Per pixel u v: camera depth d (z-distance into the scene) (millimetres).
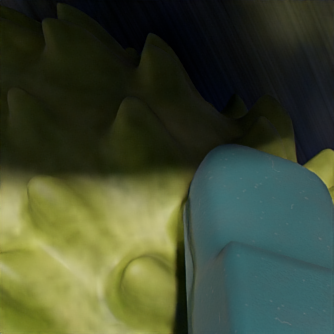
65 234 133
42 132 140
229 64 194
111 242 134
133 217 137
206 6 187
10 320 135
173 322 131
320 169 171
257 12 186
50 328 133
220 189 116
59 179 134
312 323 92
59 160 139
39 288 131
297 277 98
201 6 187
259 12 186
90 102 146
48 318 132
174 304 129
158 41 164
